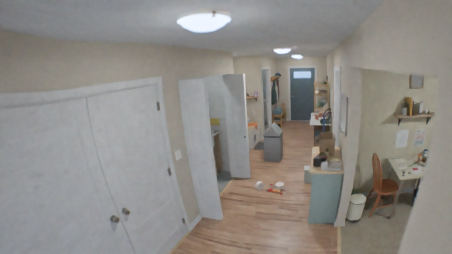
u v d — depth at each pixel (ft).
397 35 2.292
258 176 13.129
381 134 8.897
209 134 8.137
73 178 3.343
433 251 1.200
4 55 2.571
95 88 4.101
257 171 13.831
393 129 8.701
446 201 1.101
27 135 2.750
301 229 7.843
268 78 22.932
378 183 7.610
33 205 2.831
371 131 9.013
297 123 25.361
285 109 26.538
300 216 8.816
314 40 8.225
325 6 3.240
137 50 5.651
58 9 1.877
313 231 7.593
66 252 3.220
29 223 2.814
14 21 2.219
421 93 8.061
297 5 3.235
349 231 7.110
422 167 7.028
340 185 7.604
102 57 4.322
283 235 7.551
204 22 3.409
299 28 5.451
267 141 15.034
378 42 3.252
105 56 4.424
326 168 7.726
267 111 23.514
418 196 1.477
